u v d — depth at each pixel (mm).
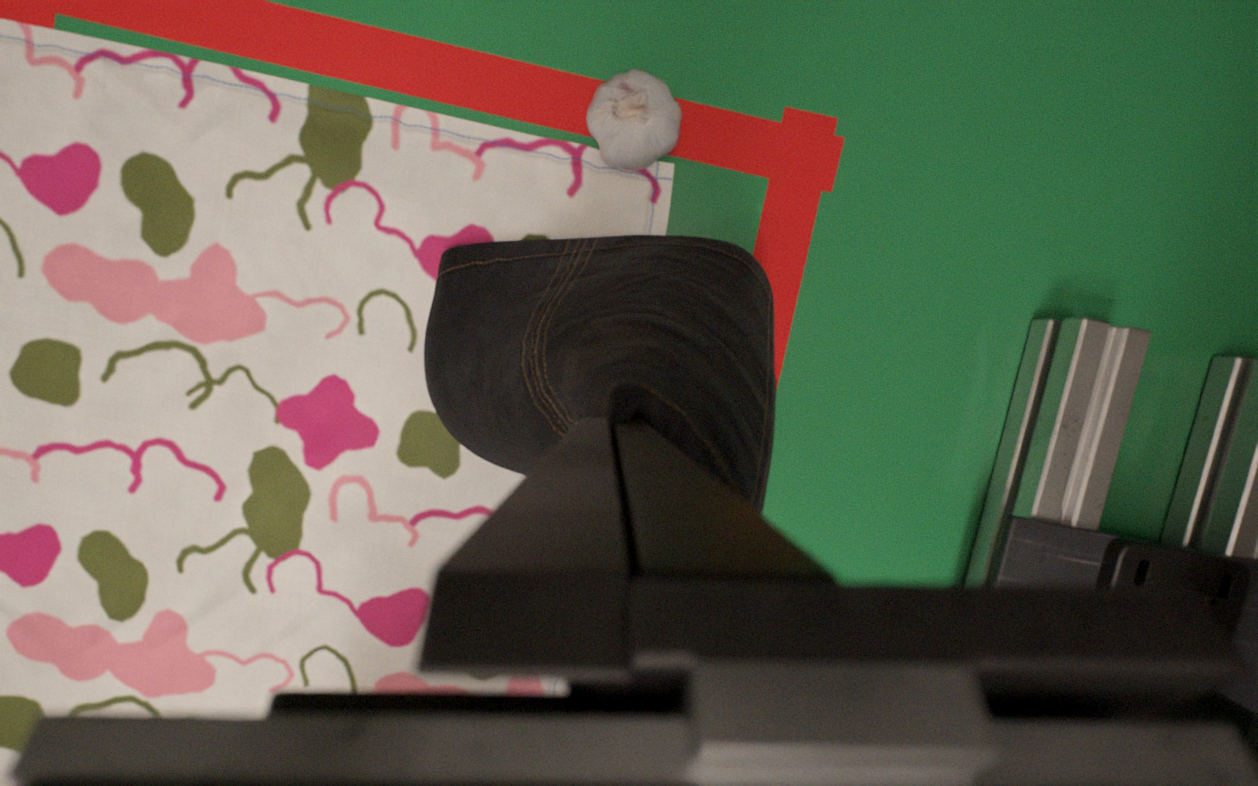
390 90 343
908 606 52
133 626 369
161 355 354
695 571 59
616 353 187
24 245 345
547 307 277
